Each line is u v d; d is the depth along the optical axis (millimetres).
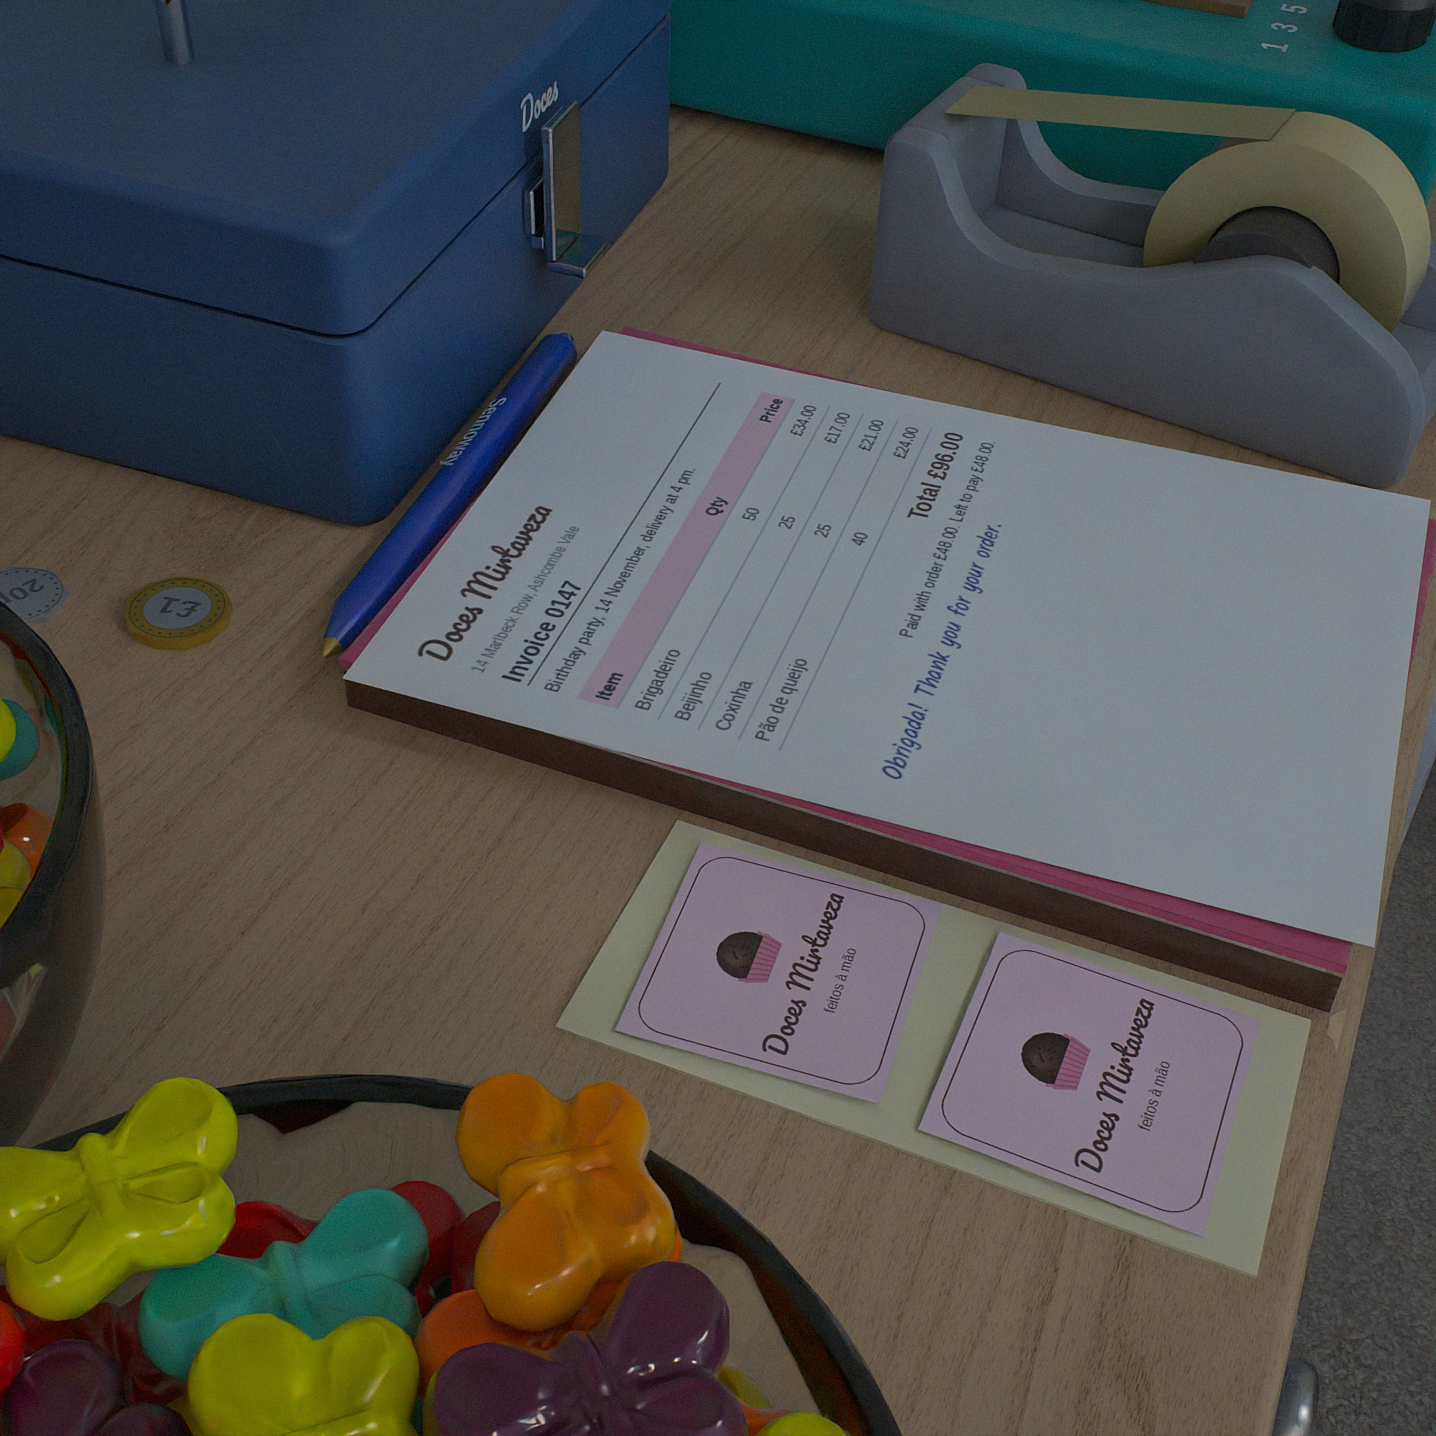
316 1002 359
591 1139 242
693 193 598
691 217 586
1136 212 532
